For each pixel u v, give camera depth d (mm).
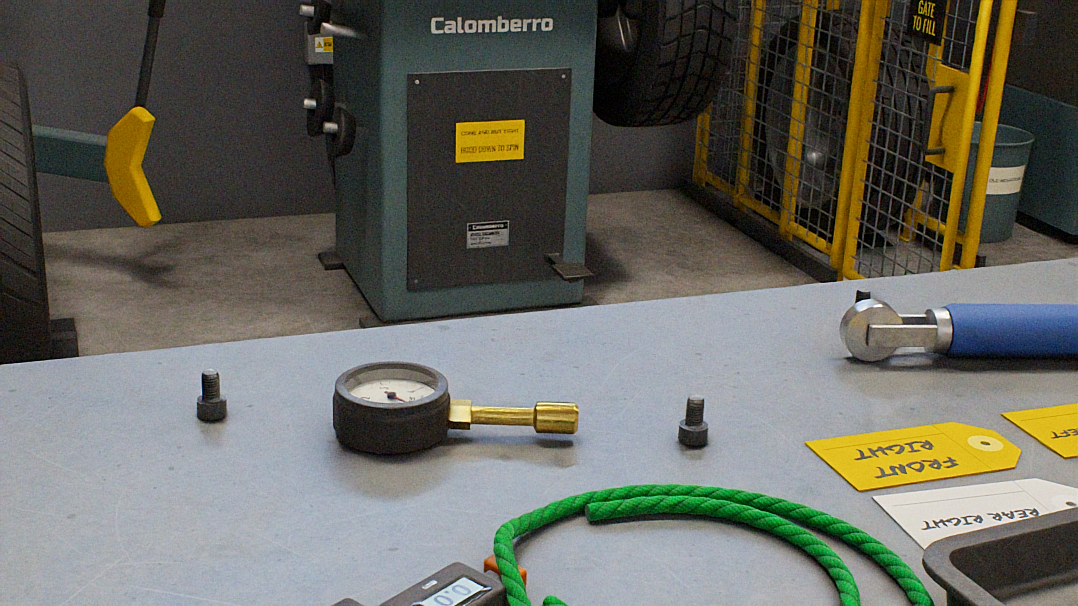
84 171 3233
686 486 667
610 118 3326
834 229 3509
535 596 589
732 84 4272
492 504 662
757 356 845
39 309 2603
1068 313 844
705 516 659
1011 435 754
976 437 748
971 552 585
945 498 682
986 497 685
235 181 3836
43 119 3600
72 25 3542
